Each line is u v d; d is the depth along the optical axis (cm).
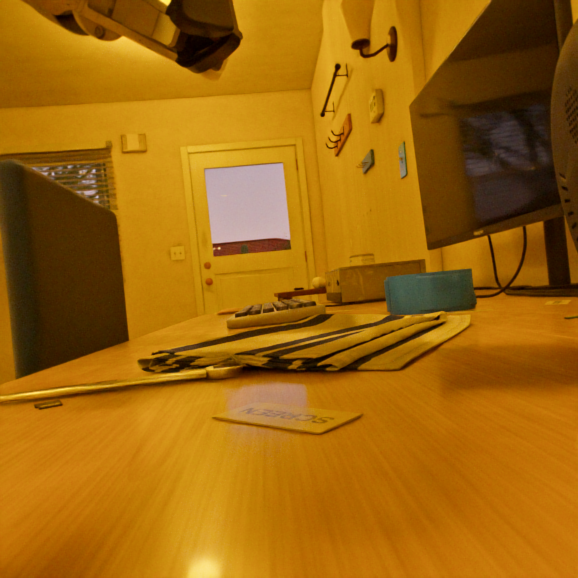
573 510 9.0
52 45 335.4
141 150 430.1
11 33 318.5
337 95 295.0
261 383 24.1
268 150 438.8
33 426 20.1
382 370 24.3
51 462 15.0
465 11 130.1
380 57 196.8
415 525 8.9
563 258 84.2
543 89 62.5
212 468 12.8
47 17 44.7
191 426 17.3
